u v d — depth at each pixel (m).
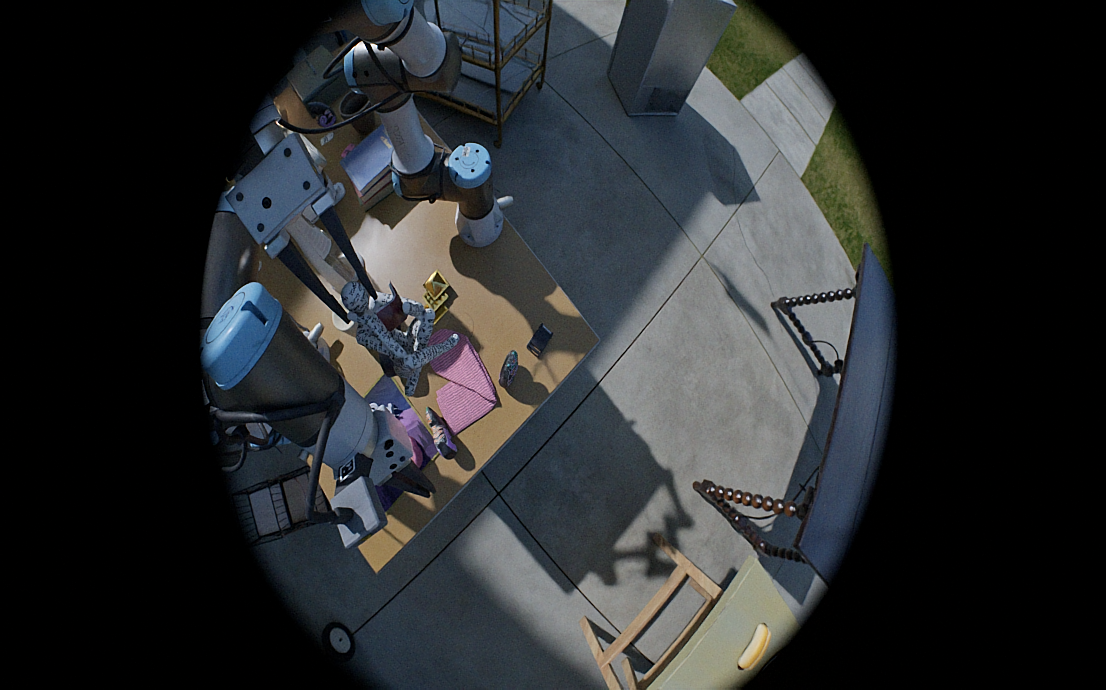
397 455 0.253
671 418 1.444
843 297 1.129
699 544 1.335
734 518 1.271
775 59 2.483
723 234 1.716
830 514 0.684
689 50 1.334
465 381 0.619
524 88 1.522
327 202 0.198
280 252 0.188
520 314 0.680
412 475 0.301
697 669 0.546
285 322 0.145
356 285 0.246
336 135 0.713
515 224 1.532
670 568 1.295
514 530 1.253
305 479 1.095
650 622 1.228
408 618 1.096
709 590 0.903
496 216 0.666
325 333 0.610
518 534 1.252
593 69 1.865
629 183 1.682
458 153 0.511
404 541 0.553
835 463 0.728
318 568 1.068
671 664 0.567
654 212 1.666
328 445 0.180
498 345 0.661
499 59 1.084
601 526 1.302
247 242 0.172
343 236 0.223
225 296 0.150
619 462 1.370
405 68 0.297
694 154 1.822
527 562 1.231
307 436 0.164
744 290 1.659
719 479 1.415
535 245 1.523
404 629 1.080
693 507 1.370
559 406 1.386
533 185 1.592
